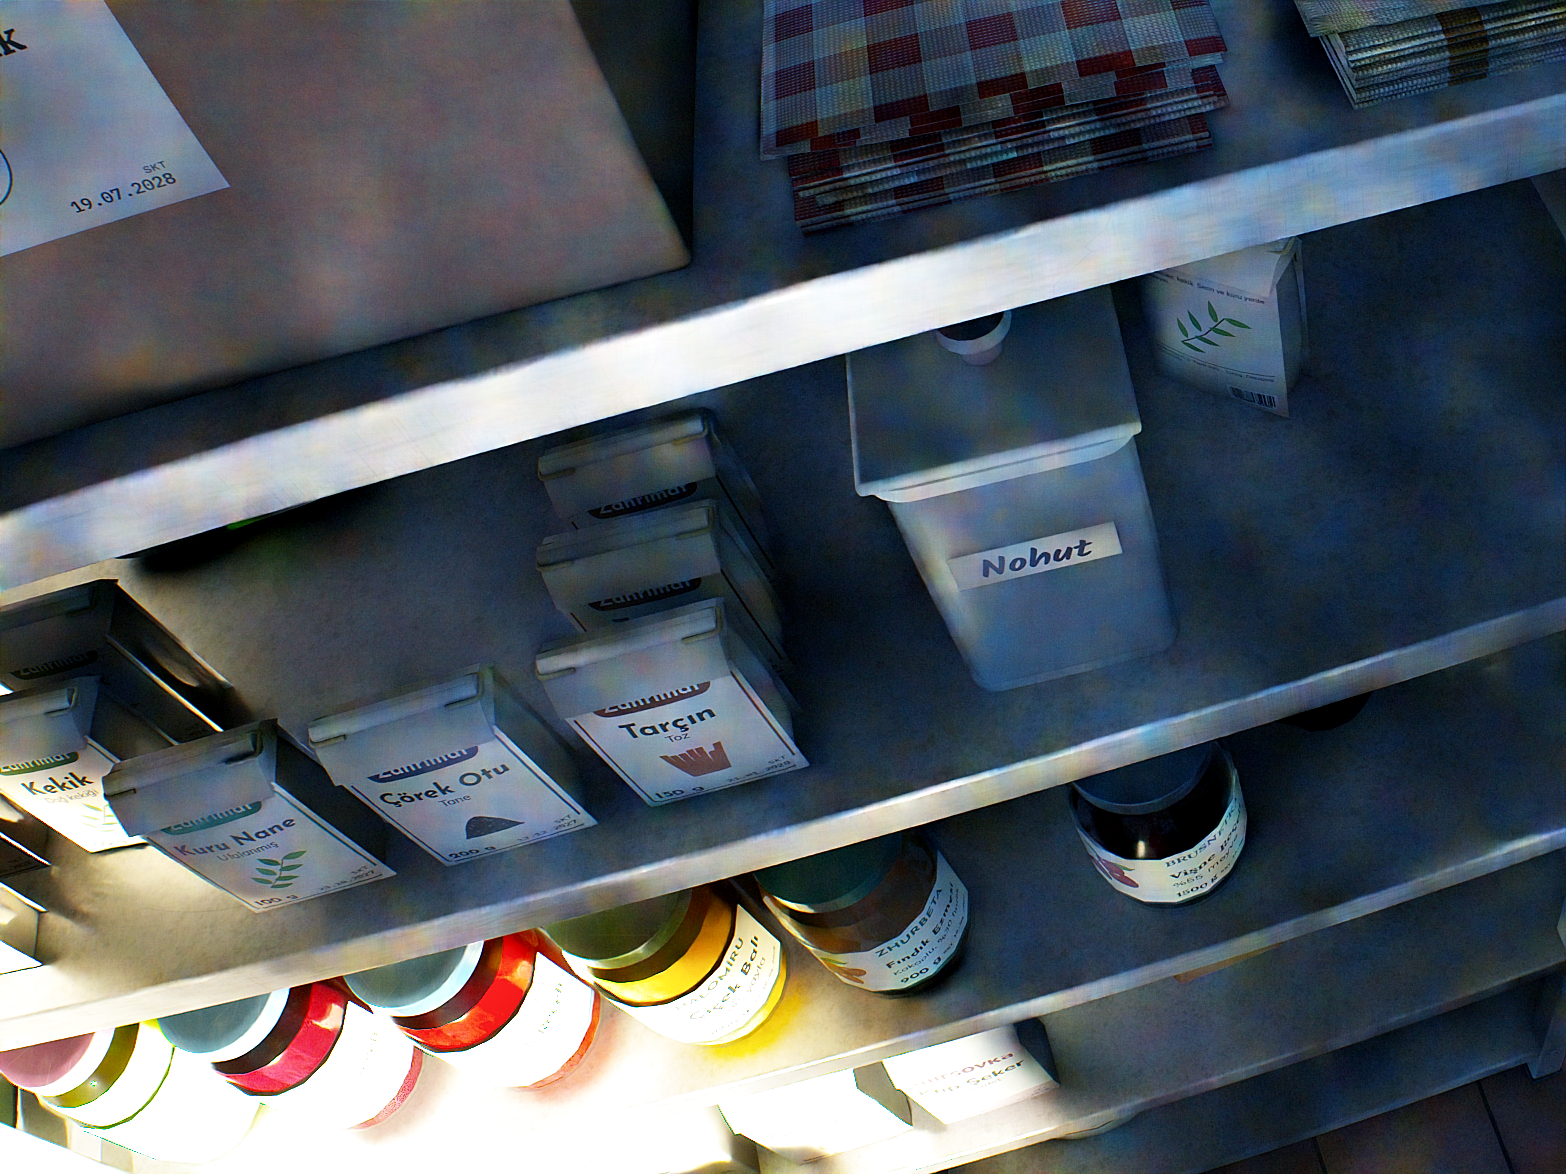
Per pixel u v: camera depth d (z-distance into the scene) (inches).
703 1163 44.81
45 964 24.82
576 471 27.02
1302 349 33.95
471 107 15.36
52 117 13.41
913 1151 48.32
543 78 15.42
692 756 26.51
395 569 31.18
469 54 14.88
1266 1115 61.86
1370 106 19.90
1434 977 52.53
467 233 16.55
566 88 15.62
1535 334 35.40
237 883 24.79
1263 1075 62.96
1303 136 19.54
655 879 27.47
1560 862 55.24
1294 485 32.76
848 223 18.50
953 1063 44.36
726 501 28.61
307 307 16.47
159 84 13.67
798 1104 43.30
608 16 16.40
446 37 14.63
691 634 24.80
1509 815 42.23
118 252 14.92
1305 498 32.55
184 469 16.31
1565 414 33.93
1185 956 39.69
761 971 36.84
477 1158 36.11
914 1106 49.31
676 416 27.86
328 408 16.78
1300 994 52.14
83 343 15.59
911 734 29.00
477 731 24.03
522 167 16.16
